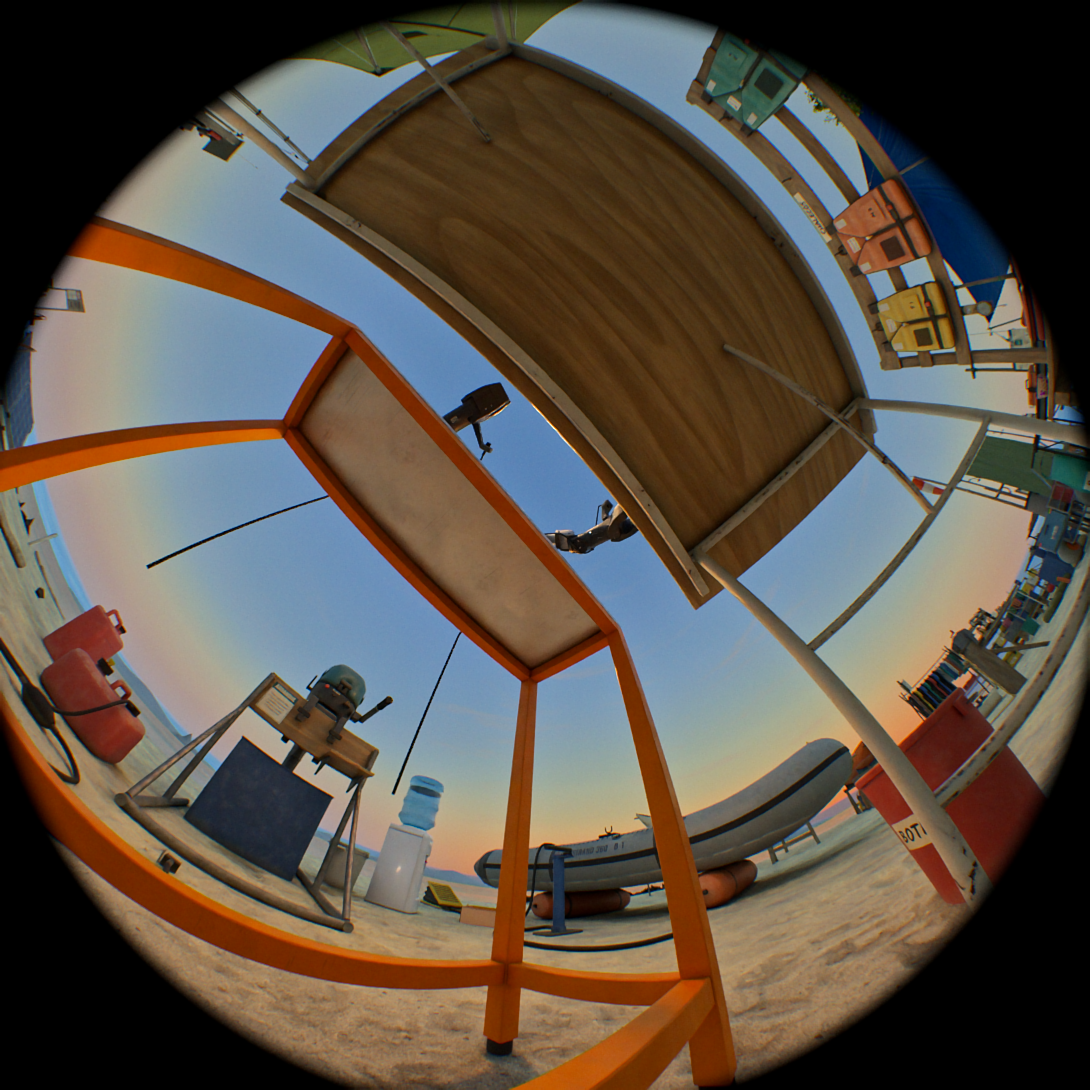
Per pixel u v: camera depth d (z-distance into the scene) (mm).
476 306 344
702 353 358
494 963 118
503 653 632
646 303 329
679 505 482
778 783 940
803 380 344
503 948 142
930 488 1547
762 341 327
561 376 398
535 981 93
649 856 1044
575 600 585
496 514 511
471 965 105
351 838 566
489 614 610
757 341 329
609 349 372
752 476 445
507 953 135
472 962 113
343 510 482
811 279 220
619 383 397
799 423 384
